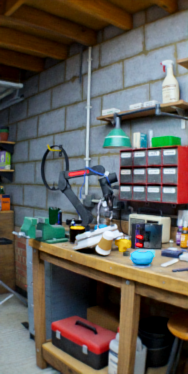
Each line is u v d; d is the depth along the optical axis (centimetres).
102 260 128.8
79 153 241.1
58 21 207.2
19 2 163.7
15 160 324.4
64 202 255.2
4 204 321.5
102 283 208.1
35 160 292.0
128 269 117.4
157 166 169.3
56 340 170.8
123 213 204.8
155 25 182.8
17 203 319.3
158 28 181.0
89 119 230.9
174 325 120.2
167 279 103.2
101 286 208.8
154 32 183.7
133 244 152.0
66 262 154.0
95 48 228.4
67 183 195.3
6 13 176.1
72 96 249.5
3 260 316.4
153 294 111.8
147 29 188.1
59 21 207.7
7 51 265.3
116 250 148.8
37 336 176.0
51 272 192.4
